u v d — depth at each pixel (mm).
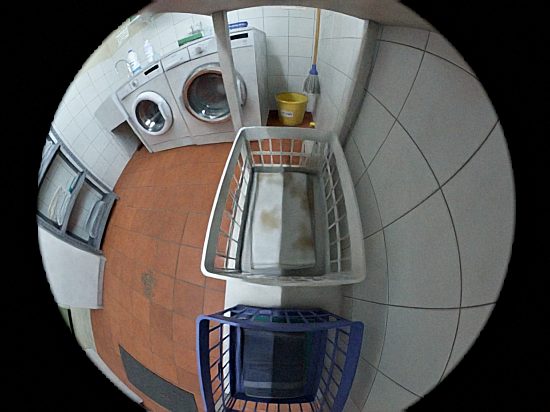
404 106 181
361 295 355
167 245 701
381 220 323
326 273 475
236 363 321
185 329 484
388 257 272
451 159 100
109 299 445
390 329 179
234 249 546
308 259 480
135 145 1199
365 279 357
